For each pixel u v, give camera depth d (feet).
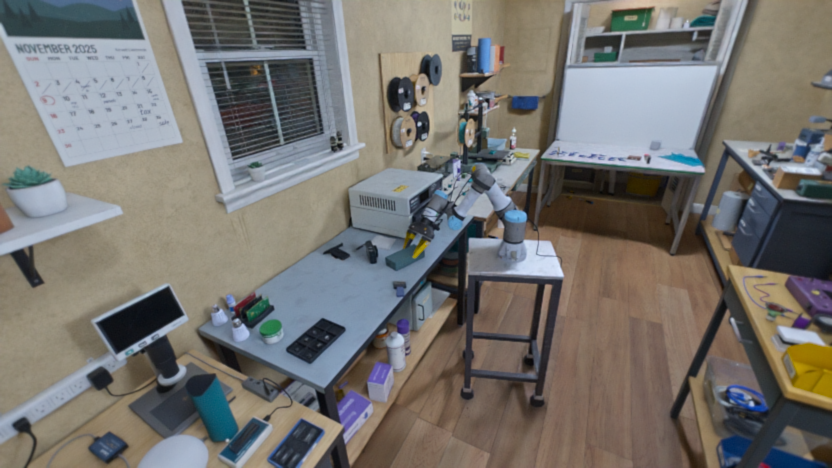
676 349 6.918
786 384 2.908
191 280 4.038
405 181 6.165
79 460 2.978
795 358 3.080
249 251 4.672
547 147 13.724
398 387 5.531
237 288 4.610
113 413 3.369
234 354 4.396
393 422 5.784
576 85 11.392
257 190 4.561
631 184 13.951
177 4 3.391
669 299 8.274
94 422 3.292
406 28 7.070
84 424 3.355
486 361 6.842
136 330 2.920
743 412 4.488
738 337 3.705
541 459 5.167
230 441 2.981
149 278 3.636
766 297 3.893
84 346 3.245
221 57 4.151
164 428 3.159
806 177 6.246
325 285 4.783
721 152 11.394
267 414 3.218
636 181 13.748
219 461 2.923
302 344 3.762
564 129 12.105
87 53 2.900
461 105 10.416
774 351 3.218
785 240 6.534
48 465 2.940
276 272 5.159
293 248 5.378
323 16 5.303
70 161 2.919
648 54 13.166
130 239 3.421
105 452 2.965
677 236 9.681
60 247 2.972
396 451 5.359
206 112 3.807
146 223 3.521
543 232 11.541
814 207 6.064
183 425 3.177
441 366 6.778
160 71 3.394
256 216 4.674
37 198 2.400
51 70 2.732
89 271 3.178
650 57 13.176
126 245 3.400
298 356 3.613
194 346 4.216
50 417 3.116
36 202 2.404
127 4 3.073
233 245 4.442
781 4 9.494
